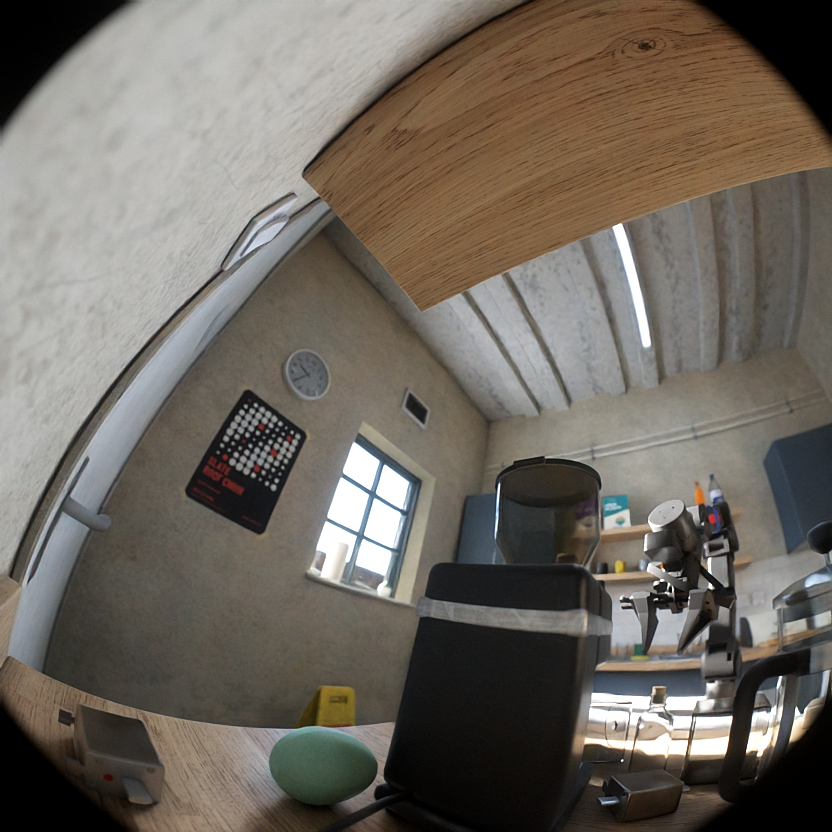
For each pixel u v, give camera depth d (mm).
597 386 2666
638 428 2293
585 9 81
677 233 1405
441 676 163
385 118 187
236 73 53
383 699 1492
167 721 128
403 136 198
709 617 243
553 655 135
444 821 92
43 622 285
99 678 544
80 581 641
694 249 1409
